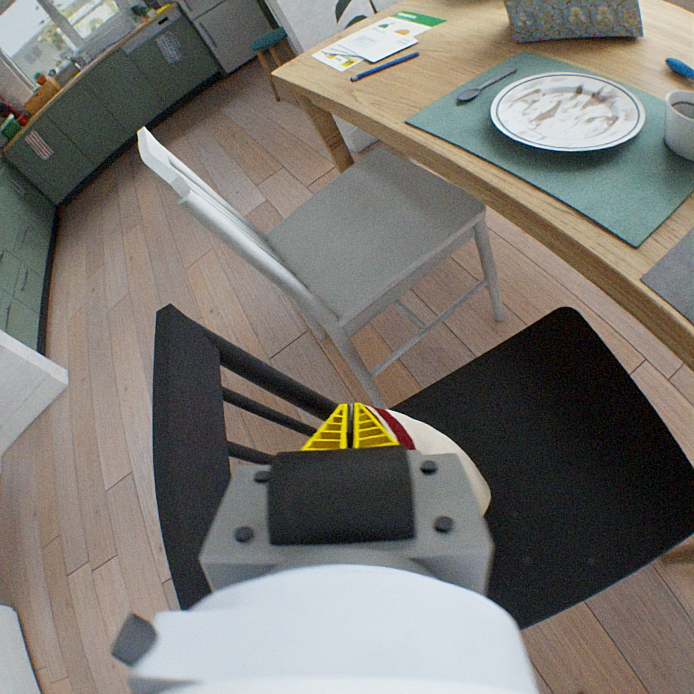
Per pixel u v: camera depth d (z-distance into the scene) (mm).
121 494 1464
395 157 1028
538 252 1255
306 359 1414
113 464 1556
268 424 1350
